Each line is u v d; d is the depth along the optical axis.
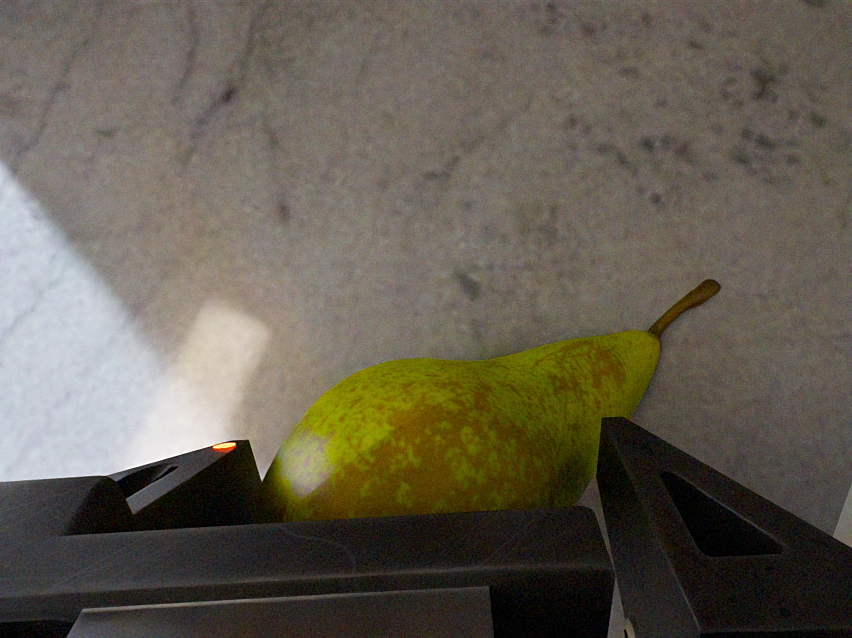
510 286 0.152
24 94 0.160
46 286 0.154
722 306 0.151
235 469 0.106
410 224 0.154
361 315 0.152
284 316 0.152
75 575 0.057
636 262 0.152
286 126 0.158
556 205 0.154
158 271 0.154
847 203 0.153
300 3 0.161
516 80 0.158
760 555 0.081
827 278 0.151
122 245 0.155
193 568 0.056
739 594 0.076
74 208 0.157
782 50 0.157
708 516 0.093
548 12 0.160
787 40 0.158
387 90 0.158
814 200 0.153
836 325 0.150
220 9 0.162
